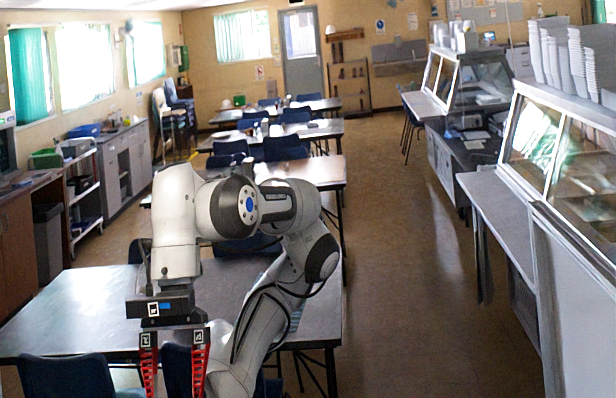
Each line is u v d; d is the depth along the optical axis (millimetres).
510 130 3587
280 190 1163
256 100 12133
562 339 1346
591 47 2629
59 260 5535
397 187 6765
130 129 7662
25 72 5954
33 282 4997
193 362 972
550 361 1402
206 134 12165
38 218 5322
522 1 11265
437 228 5384
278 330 1393
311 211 1303
